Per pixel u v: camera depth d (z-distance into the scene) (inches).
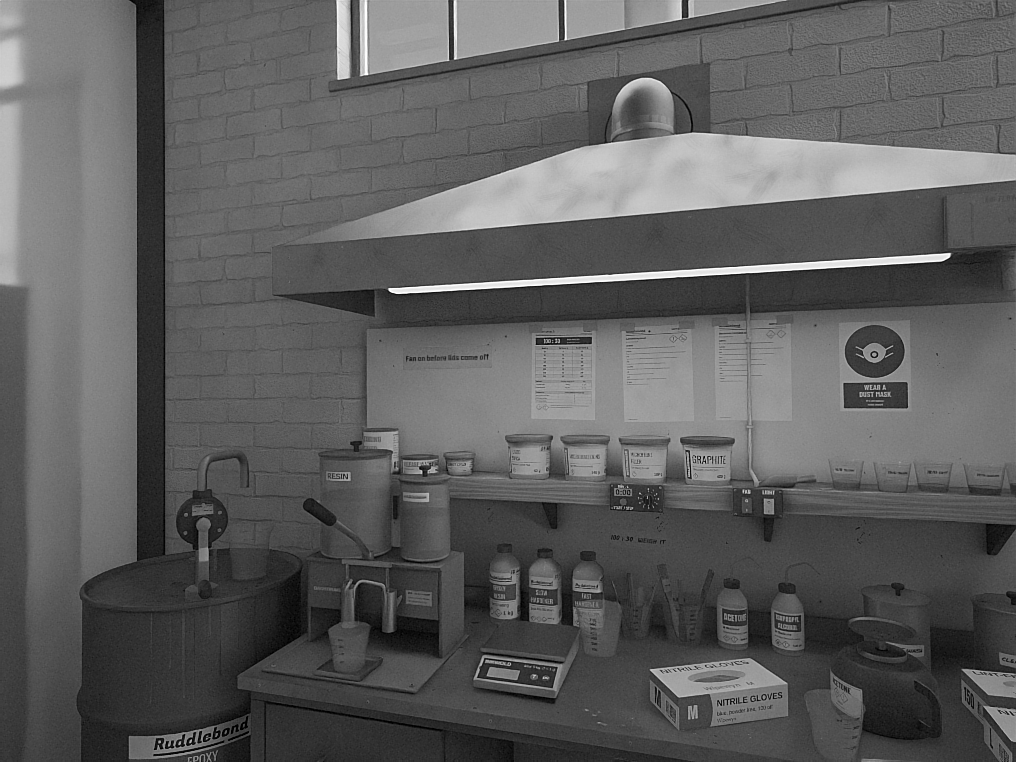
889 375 63.75
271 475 86.96
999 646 54.21
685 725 48.35
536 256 54.47
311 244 61.20
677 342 69.93
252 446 87.95
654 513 70.46
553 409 74.02
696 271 52.86
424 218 59.55
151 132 93.56
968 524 61.62
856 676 48.85
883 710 47.29
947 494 57.60
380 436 74.47
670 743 46.87
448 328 78.13
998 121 62.32
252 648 67.08
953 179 45.82
